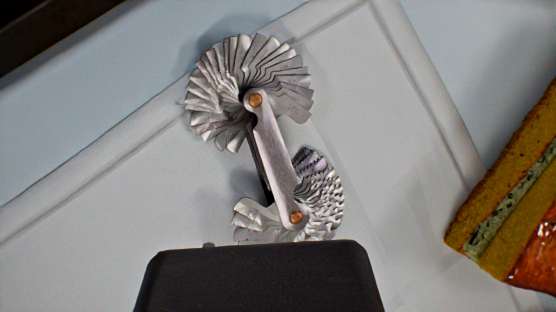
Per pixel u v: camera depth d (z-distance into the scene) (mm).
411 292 369
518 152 355
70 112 289
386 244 356
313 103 323
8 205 289
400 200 352
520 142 358
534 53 357
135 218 309
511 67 355
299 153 327
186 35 296
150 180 306
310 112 323
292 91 302
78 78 286
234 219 309
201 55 301
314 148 329
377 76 330
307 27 312
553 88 361
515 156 356
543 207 326
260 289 95
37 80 281
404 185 351
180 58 298
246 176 321
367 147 338
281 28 309
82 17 898
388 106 336
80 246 304
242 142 314
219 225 323
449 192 361
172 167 308
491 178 361
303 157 325
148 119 299
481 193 360
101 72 289
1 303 298
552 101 356
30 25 880
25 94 281
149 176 306
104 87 291
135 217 308
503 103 359
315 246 106
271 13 306
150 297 95
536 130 353
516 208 338
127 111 296
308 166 327
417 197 355
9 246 293
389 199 350
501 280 325
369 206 347
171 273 100
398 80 334
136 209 308
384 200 349
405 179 350
